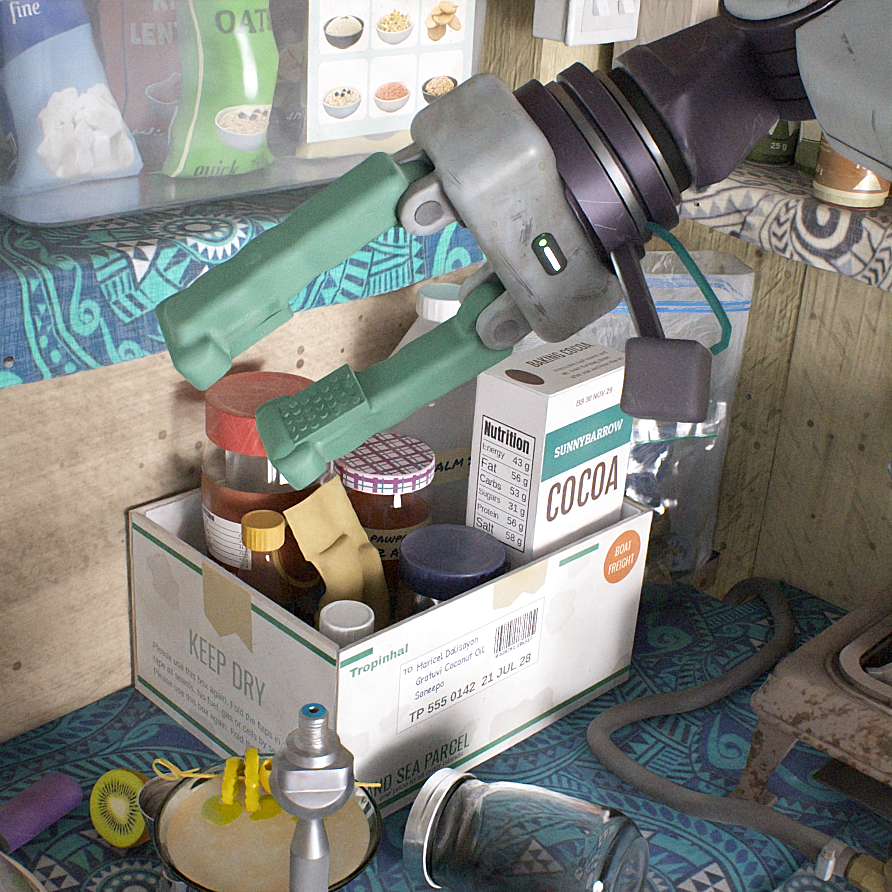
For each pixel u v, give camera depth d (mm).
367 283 1044
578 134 442
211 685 988
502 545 997
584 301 483
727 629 1203
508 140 433
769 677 952
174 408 1016
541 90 453
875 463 1189
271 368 1072
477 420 1000
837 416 1202
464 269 1196
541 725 1059
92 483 984
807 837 861
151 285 901
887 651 989
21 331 840
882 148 406
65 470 963
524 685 1022
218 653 969
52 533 973
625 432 1037
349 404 499
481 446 1004
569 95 453
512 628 985
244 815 736
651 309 445
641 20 1184
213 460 1061
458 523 1127
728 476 1300
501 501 1006
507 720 1023
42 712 1022
